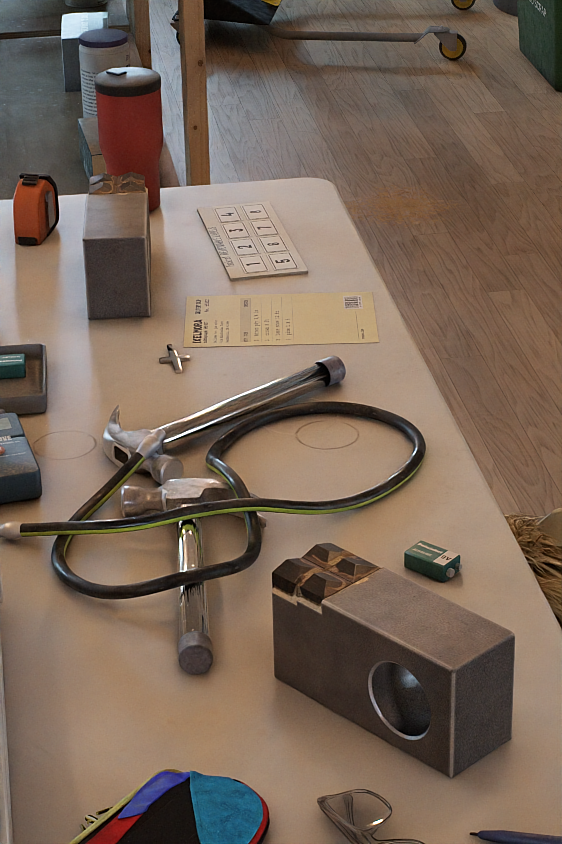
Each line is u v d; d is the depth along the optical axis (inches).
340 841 58.48
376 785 60.76
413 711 62.88
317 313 91.31
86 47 168.12
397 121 206.03
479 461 141.44
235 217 101.55
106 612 69.61
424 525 74.39
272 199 104.16
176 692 65.28
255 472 78.26
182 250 98.34
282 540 73.65
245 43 231.27
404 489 76.82
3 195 158.50
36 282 95.24
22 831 59.20
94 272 90.19
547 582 87.78
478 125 204.39
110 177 95.96
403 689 63.17
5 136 170.88
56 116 175.24
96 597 69.65
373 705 62.46
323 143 200.63
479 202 185.47
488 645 60.20
